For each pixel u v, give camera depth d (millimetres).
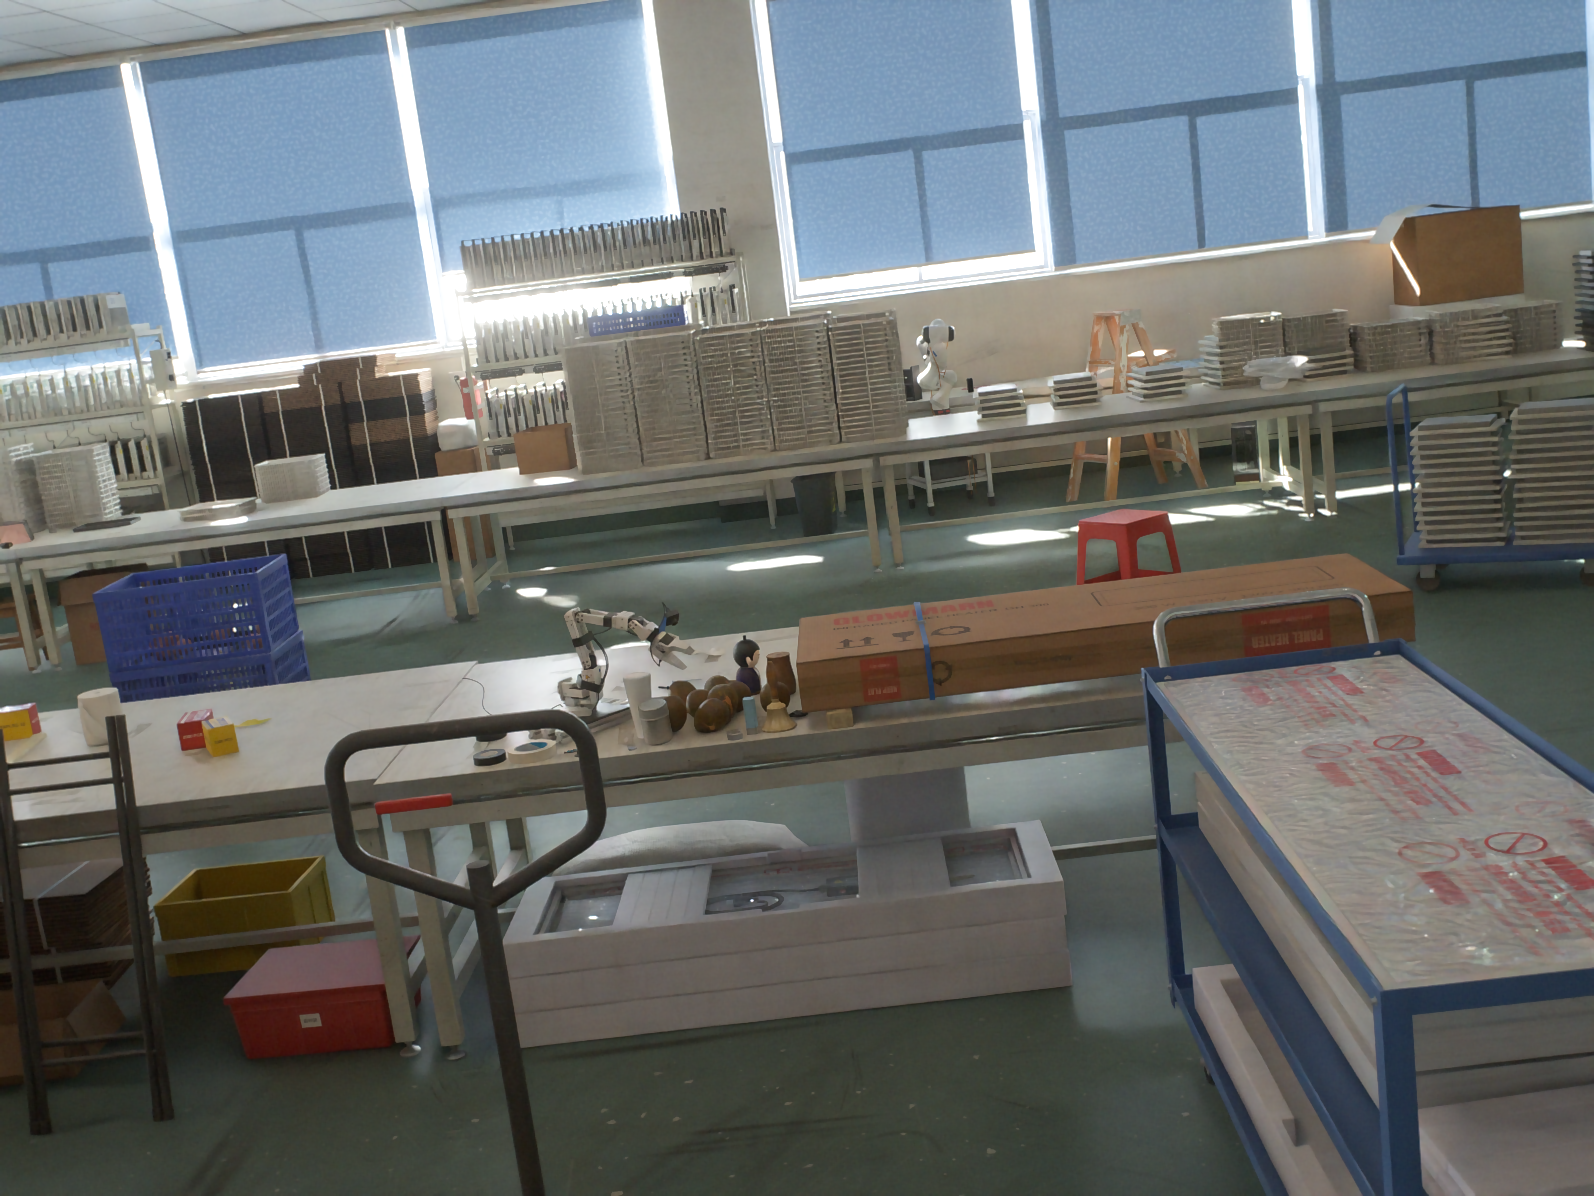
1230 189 12060
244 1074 4279
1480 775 2702
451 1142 3803
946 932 4161
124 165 12114
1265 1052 3296
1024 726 3976
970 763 4011
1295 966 2786
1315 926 2690
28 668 10005
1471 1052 2321
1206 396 9815
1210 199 12075
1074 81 11929
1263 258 12205
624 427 9756
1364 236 12143
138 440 12113
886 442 9545
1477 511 7654
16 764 4103
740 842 4870
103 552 9725
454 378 12317
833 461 9613
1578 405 7378
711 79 11719
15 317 11898
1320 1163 2898
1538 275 12206
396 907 4222
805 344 9652
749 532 11738
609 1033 4217
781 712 4038
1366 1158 2280
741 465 9572
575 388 9699
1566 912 2175
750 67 11701
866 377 9683
